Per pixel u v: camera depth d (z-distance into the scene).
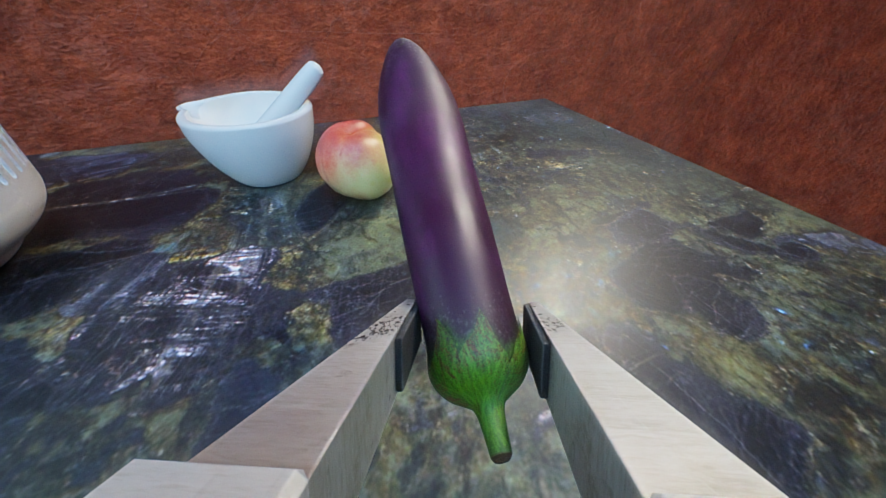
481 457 0.159
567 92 0.799
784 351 0.213
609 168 0.421
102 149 0.416
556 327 0.090
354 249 0.279
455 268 0.102
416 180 0.132
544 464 0.158
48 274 0.244
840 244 0.308
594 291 0.249
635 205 0.351
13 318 0.213
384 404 0.075
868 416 0.181
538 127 0.535
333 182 0.307
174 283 0.241
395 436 0.165
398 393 0.183
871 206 0.781
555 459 0.160
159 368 0.189
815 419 0.179
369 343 0.078
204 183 0.357
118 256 0.262
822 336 0.223
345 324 0.218
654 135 1.057
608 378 0.063
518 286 0.251
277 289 0.240
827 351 0.214
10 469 0.149
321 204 0.332
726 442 0.168
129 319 0.215
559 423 0.072
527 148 0.464
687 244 0.300
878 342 0.221
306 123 0.332
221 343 0.204
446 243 0.108
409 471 0.154
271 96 0.375
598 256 0.282
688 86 0.978
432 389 0.185
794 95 0.855
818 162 0.845
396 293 0.241
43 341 0.201
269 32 0.491
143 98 0.476
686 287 0.256
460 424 0.171
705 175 0.415
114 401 0.174
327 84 0.566
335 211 0.323
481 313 0.091
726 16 0.868
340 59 0.551
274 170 0.332
